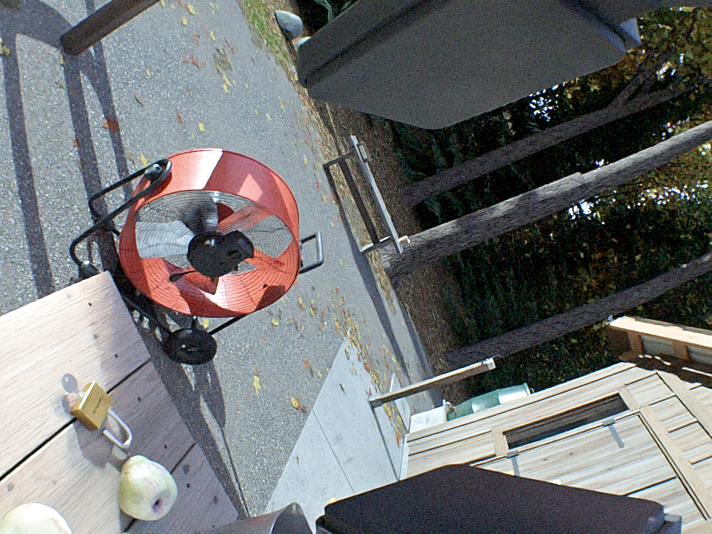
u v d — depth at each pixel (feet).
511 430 13.927
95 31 6.592
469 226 22.914
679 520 0.183
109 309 2.295
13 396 1.635
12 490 1.477
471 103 0.262
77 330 2.056
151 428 2.254
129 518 1.904
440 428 15.598
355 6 0.205
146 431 2.215
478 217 22.918
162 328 6.559
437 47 0.202
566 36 0.191
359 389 13.719
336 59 0.222
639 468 10.168
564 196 21.842
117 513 1.859
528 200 22.307
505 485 0.236
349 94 0.246
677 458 9.770
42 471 1.622
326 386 11.605
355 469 11.298
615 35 0.198
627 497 0.201
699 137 20.615
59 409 1.809
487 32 0.190
